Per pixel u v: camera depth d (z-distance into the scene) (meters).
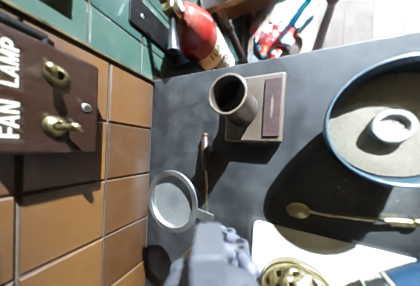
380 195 0.190
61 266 0.219
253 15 0.947
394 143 0.155
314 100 0.220
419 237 0.176
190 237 0.312
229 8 0.501
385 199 0.188
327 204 0.213
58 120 0.171
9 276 0.177
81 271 0.242
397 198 0.184
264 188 0.250
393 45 0.185
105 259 0.278
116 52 0.289
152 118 0.358
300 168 0.228
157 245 0.352
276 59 0.242
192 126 0.310
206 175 0.272
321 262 0.213
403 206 0.182
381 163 0.159
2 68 0.139
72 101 0.187
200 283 0.059
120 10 0.292
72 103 0.187
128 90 0.298
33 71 0.156
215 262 0.059
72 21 0.228
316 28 0.962
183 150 0.320
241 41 1.045
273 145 0.244
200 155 0.302
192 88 0.310
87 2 0.245
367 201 0.195
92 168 0.248
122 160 0.295
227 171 0.278
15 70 0.146
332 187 0.211
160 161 0.348
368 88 0.165
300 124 0.228
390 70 0.156
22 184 0.182
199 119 0.303
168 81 0.337
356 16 0.878
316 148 0.219
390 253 0.186
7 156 0.171
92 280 0.258
